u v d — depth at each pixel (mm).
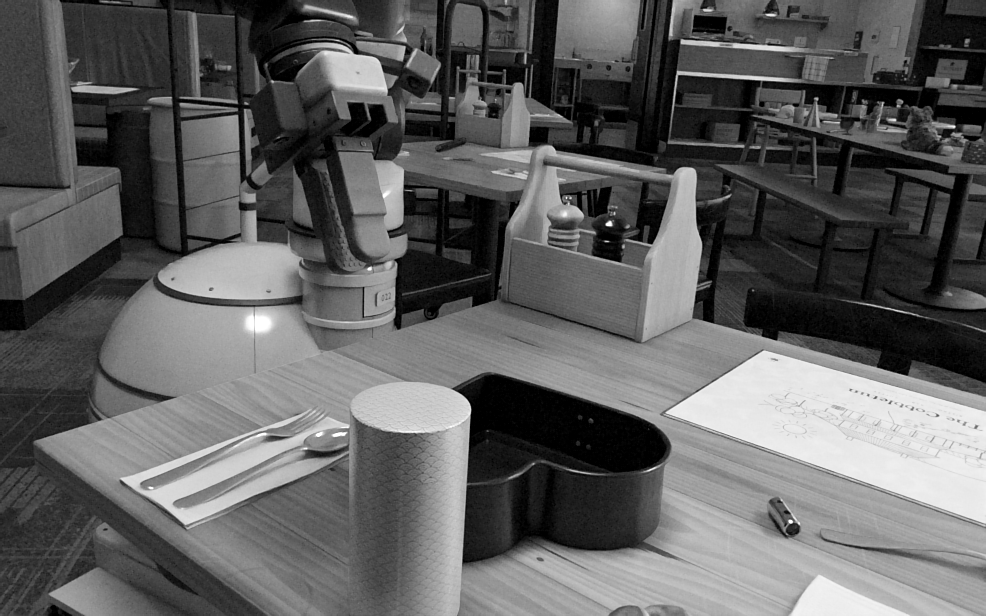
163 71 5088
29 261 3034
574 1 13025
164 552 655
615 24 13192
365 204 554
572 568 646
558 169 2665
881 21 12772
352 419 526
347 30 572
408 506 522
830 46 13624
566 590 619
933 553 699
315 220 574
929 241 5716
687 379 1033
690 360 1098
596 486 654
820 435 900
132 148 4240
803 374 1070
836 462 842
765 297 1437
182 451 779
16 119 3216
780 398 990
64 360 2814
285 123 537
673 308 1200
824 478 812
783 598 627
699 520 724
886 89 9454
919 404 1001
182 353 1221
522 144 3162
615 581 634
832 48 13637
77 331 3075
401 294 2233
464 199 6061
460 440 530
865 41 13217
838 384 1045
